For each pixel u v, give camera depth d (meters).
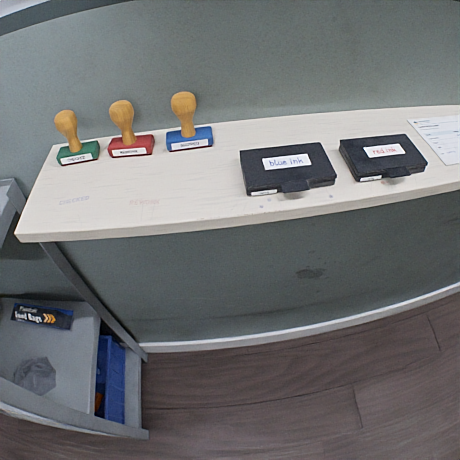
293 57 0.394
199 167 0.376
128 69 0.381
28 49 0.340
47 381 0.523
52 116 0.408
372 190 0.329
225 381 0.923
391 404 0.778
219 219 0.319
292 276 0.741
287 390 0.882
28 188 0.486
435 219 0.674
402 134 0.375
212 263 0.667
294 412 0.818
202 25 0.357
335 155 0.377
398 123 0.422
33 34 0.329
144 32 0.353
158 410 0.841
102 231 0.316
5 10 0.300
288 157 0.353
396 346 0.942
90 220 0.321
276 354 0.988
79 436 0.733
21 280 0.676
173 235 0.595
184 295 0.752
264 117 0.449
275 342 1.024
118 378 0.809
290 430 0.769
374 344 0.966
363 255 0.724
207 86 0.410
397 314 1.040
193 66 0.390
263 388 0.896
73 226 0.316
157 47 0.368
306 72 0.409
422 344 0.924
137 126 0.437
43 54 0.349
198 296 0.761
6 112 0.391
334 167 0.361
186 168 0.376
